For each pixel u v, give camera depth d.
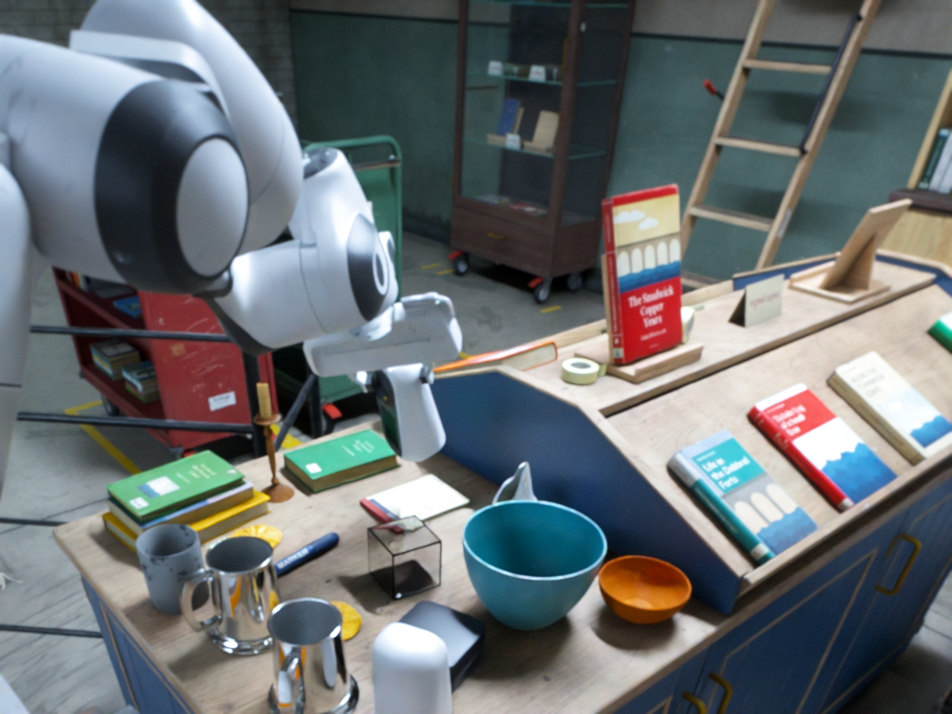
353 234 0.764
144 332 1.888
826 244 3.652
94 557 1.133
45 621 2.290
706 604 1.069
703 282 3.222
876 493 1.194
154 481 1.169
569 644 1.002
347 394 3.147
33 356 3.847
